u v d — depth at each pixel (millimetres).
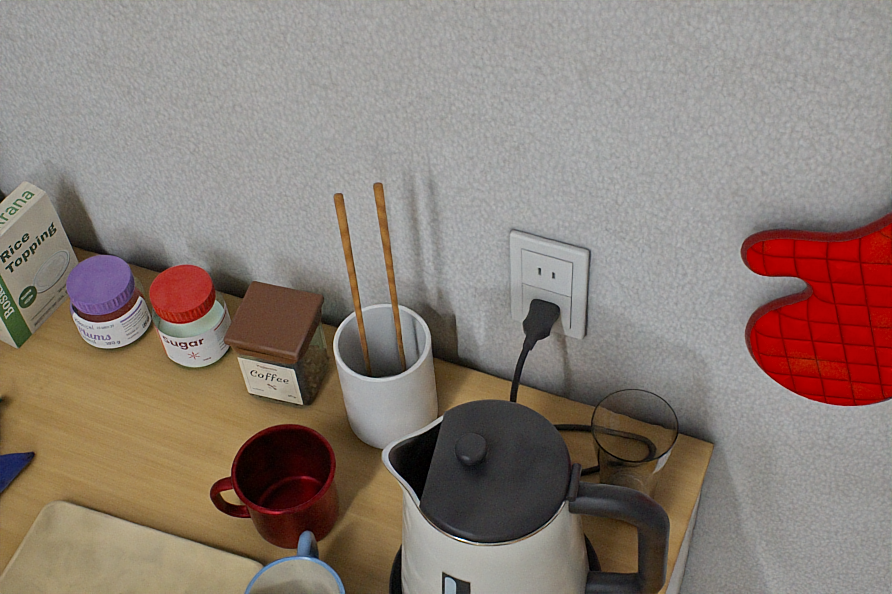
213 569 1098
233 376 1235
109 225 1314
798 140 866
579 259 1044
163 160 1184
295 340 1130
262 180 1147
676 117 893
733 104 864
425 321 1220
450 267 1136
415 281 1175
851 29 781
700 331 1067
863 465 1122
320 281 1238
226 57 1035
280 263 1242
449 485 895
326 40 973
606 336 1124
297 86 1028
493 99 951
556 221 1031
